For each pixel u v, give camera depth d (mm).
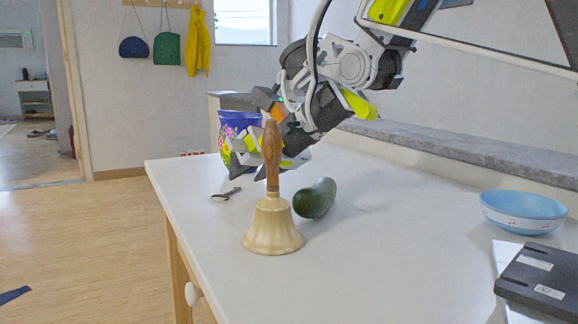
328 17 3092
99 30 3034
